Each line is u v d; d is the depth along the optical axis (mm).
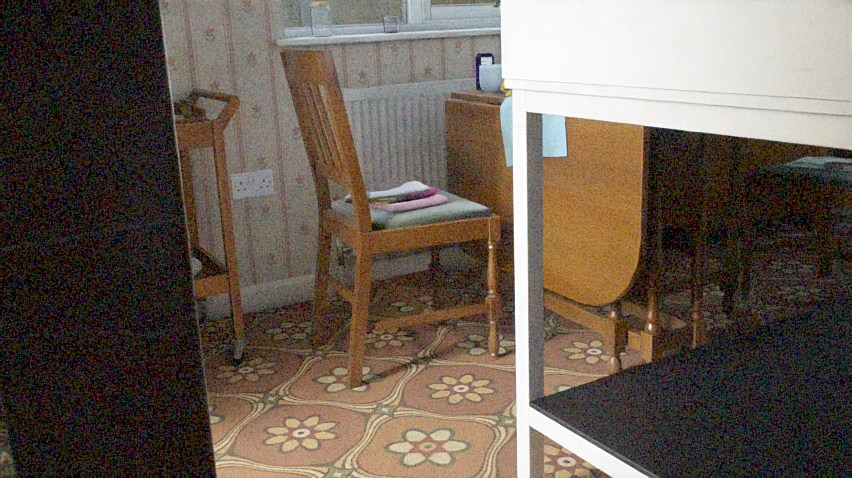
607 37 1284
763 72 1056
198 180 2773
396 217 2271
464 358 2471
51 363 125
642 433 1517
